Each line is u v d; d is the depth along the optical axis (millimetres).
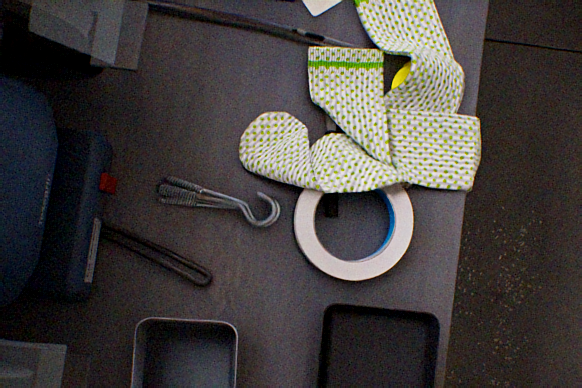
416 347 742
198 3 778
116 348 745
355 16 776
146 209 758
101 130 766
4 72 718
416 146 753
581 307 1591
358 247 753
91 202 709
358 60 759
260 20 765
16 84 599
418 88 729
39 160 608
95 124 767
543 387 1576
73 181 706
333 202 747
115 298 750
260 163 741
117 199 759
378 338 743
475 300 1594
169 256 749
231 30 775
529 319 1589
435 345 718
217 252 754
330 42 760
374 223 756
